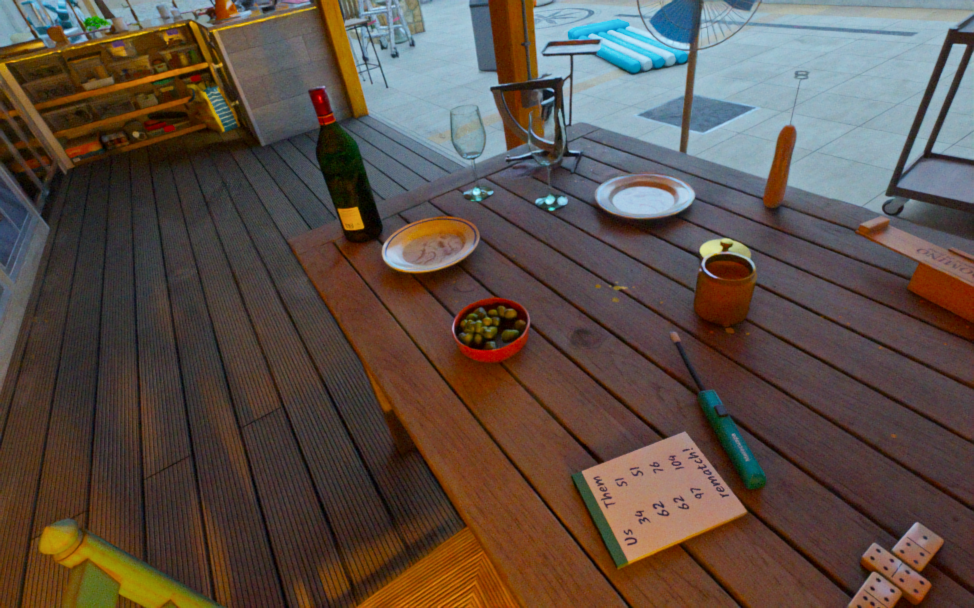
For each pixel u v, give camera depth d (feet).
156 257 9.152
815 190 7.727
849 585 1.440
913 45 12.515
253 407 5.733
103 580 1.505
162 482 5.072
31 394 6.506
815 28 15.023
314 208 9.851
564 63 15.953
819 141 9.038
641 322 2.435
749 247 2.807
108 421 5.898
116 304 8.018
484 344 2.406
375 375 2.406
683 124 6.399
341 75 13.692
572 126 4.665
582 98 12.886
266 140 13.569
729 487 1.719
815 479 1.716
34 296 8.644
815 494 1.658
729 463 1.788
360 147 12.332
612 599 1.495
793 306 2.373
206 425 5.615
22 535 4.810
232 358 6.496
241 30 12.135
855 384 1.977
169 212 10.800
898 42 12.872
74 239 10.369
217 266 8.538
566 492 1.792
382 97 15.826
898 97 10.095
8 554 4.670
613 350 2.313
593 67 15.096
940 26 13.447
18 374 6.916
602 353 2.308
